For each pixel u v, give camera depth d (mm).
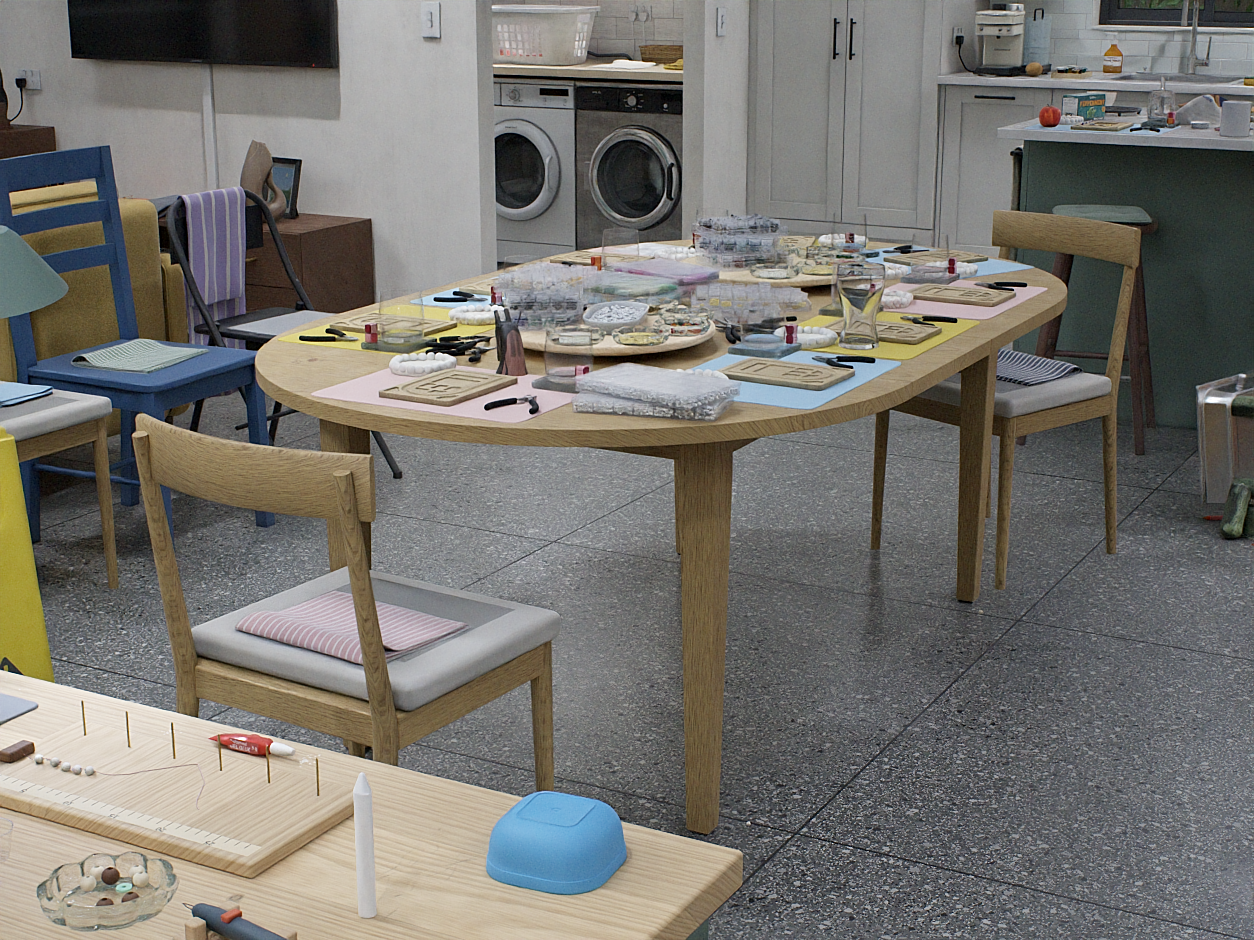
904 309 3802
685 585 3132
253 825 1545
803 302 3882
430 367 3218
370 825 1409
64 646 4120
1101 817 3316
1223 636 4172
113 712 1807
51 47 7386
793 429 2975
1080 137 5616
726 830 3269
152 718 1793
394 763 2694
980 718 3736
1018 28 7826
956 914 2987
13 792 1605
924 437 5832
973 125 7888
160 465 2724
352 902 1450
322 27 6676
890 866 3142
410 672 2734
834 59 8037
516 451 5678
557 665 4010
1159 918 2974
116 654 4074
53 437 4262
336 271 6688
